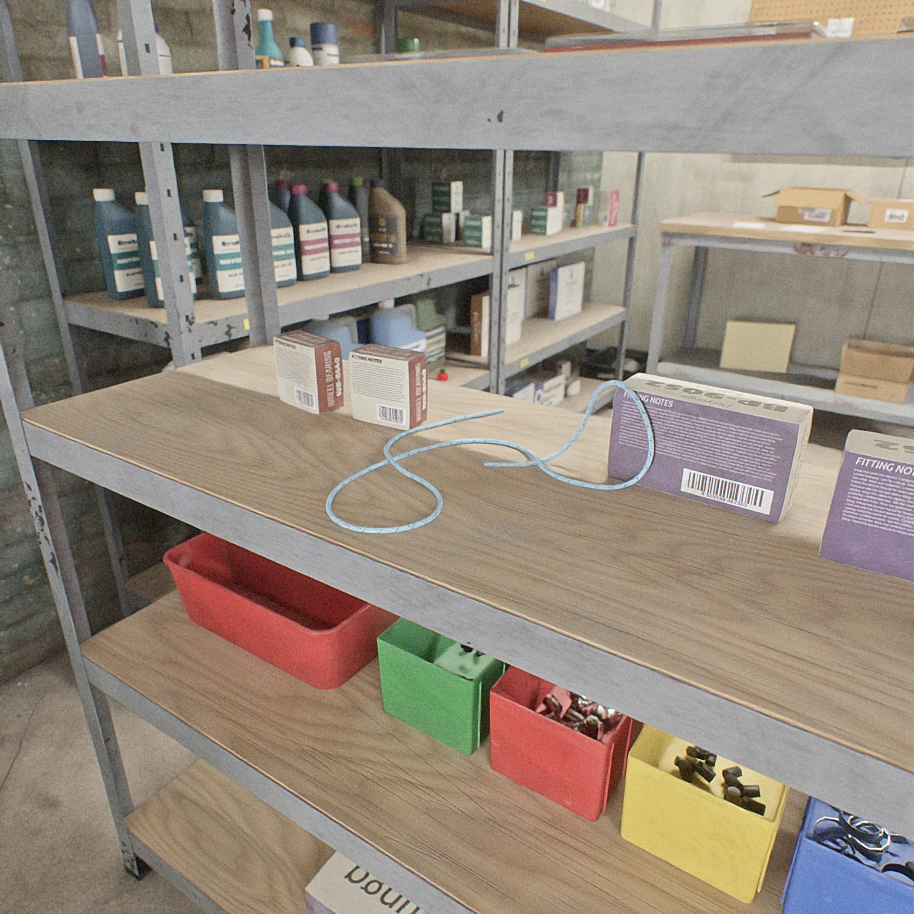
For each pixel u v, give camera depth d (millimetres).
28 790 1442
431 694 897
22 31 1433
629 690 513
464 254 2291
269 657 1046
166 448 835
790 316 3556
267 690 1007
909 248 2660
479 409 970
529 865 769
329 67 480
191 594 1101
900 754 429
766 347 3388
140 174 1706
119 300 1582
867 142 328
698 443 704
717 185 3539
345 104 479
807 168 3303
